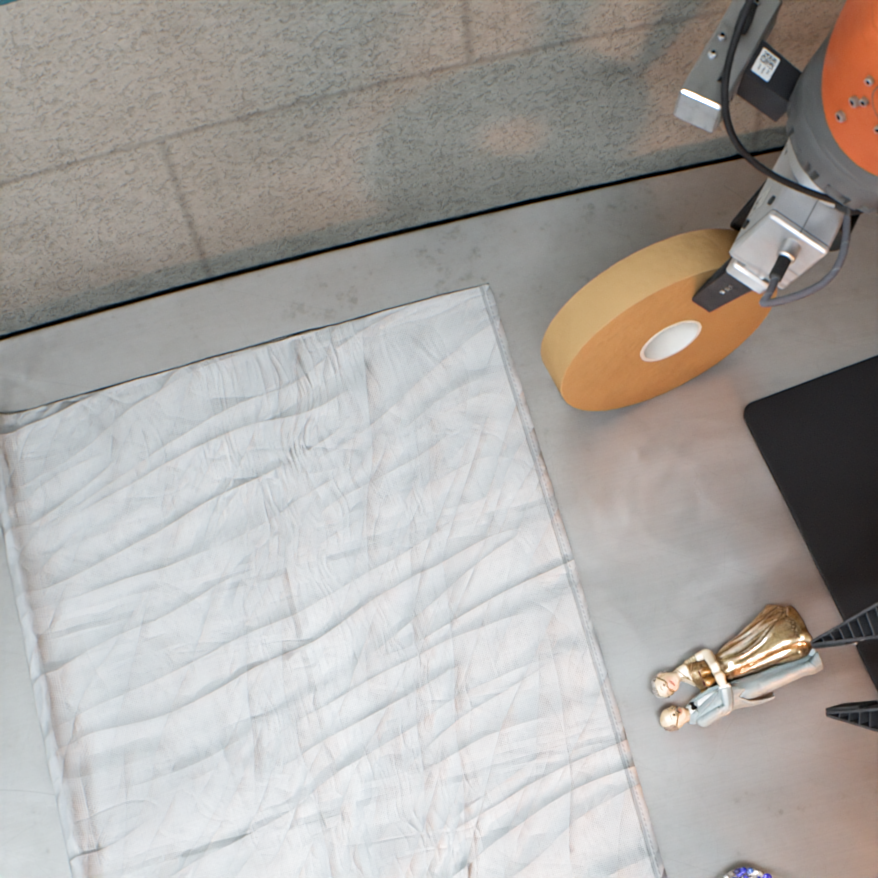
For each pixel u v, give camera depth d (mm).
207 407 1325
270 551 1300
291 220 1345
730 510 1313
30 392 1331
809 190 1054
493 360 1333
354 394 1327
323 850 1254
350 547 1301
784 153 1128
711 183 1371
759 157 1376
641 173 1408
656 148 1378
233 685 1279
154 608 1291
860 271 1355
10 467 1308
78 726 1270
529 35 1205
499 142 1319
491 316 1342
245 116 1208
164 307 1346
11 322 1365
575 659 1285
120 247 1315
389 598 1294
